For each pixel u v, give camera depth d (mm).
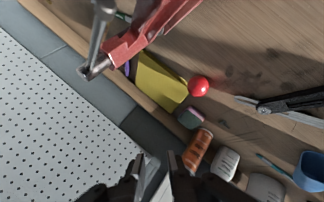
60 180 395
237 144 443
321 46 182
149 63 397
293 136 301
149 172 485
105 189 87
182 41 300
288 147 330
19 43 516
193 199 67
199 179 96
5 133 398
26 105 438
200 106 420
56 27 552
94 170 428
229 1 206
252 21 206
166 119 545
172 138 555
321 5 159
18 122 416
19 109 429
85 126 466
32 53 517
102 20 72
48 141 421
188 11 202
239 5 202
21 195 361
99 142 460
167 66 384
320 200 394
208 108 405
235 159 463
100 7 65
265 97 277
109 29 422
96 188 87
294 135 298
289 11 177
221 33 243
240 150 457
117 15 350
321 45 181
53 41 558
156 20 147
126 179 93
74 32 568
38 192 373
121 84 544
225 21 226
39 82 474
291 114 260
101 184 93
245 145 422
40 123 431
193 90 314
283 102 246
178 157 129
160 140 538
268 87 259
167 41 324
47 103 457
